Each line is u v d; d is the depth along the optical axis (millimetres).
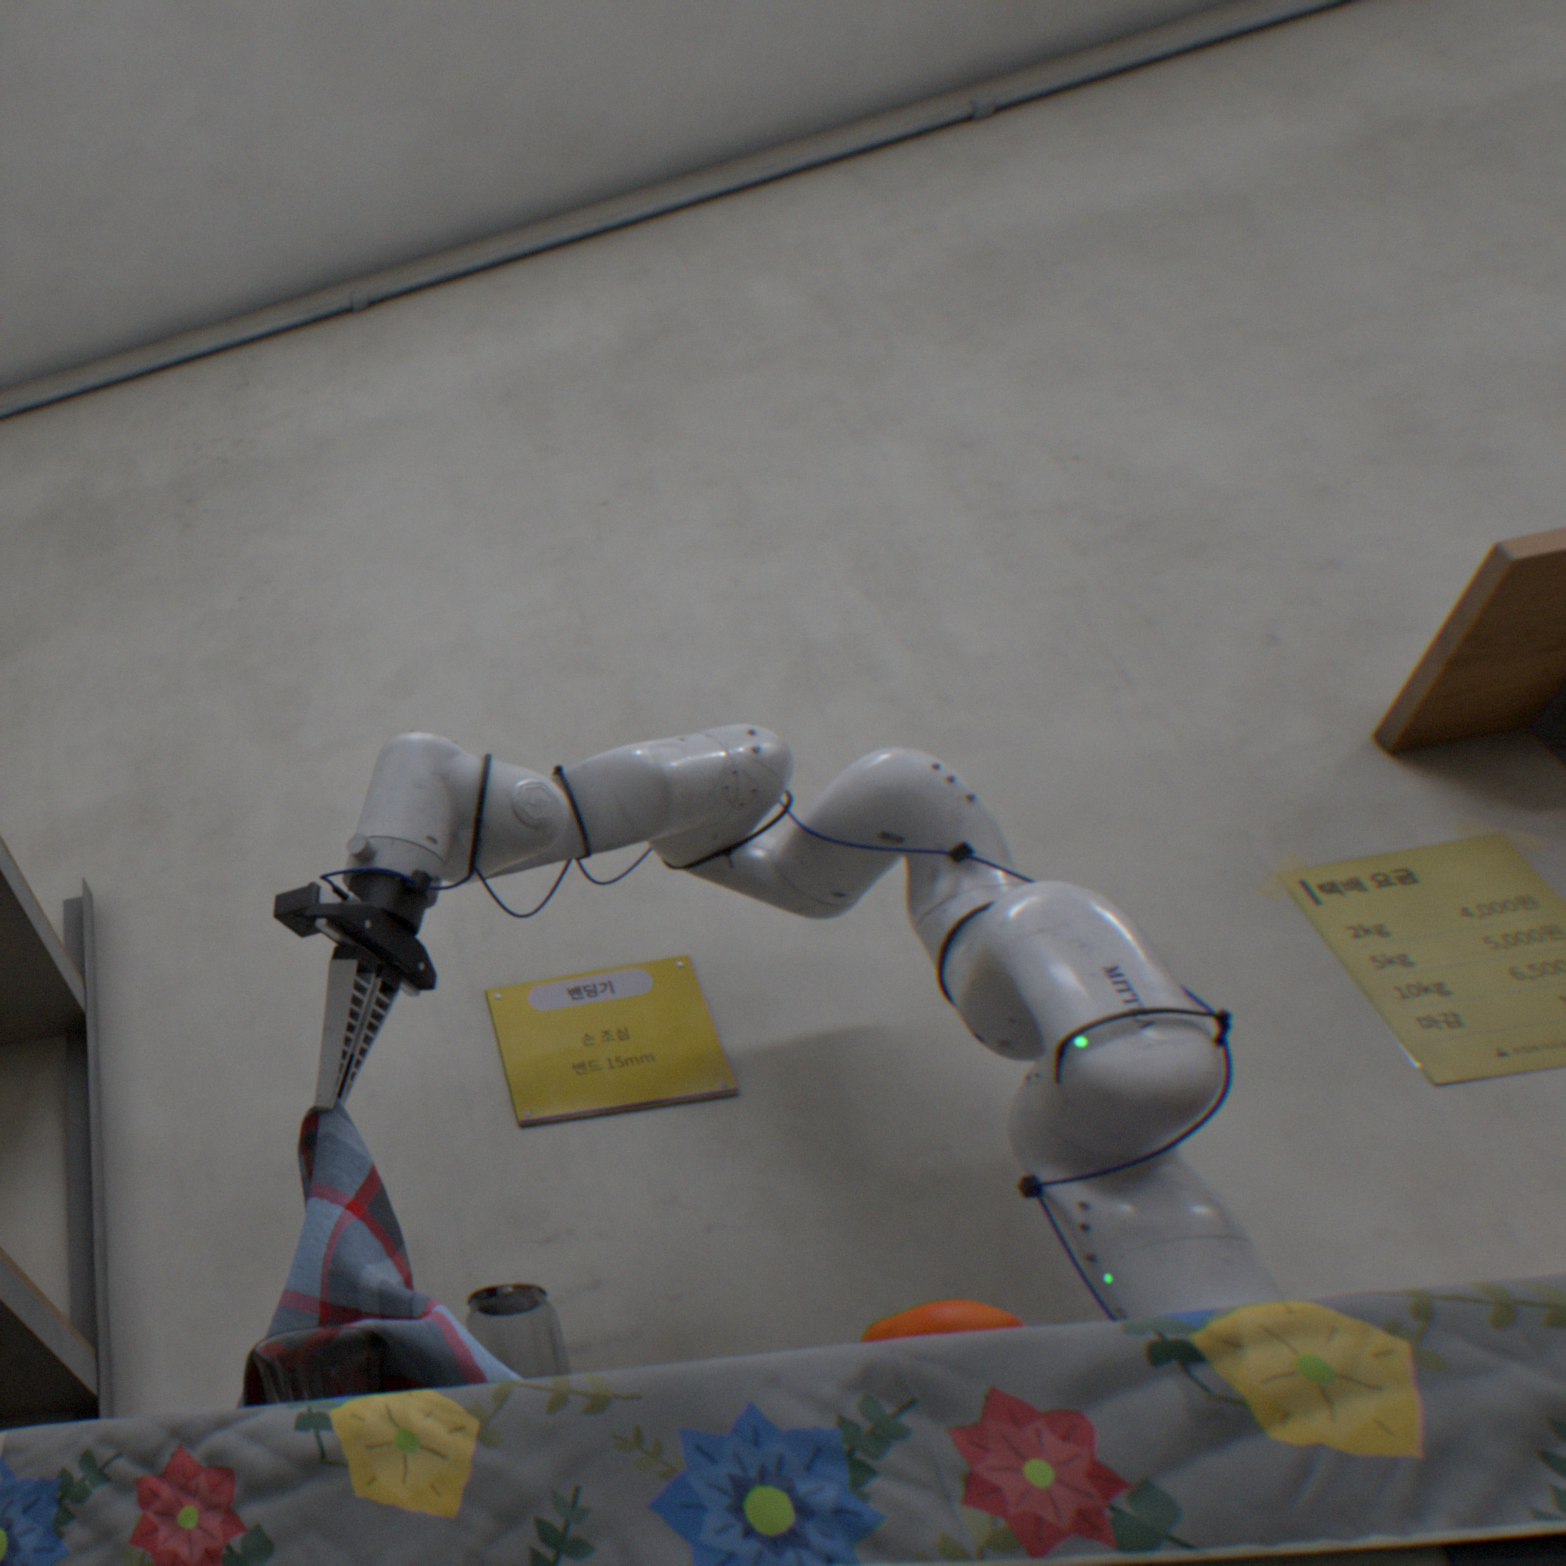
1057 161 1870
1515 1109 1070
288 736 1723
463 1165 1324
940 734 1423
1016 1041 1050
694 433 1797
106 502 2135
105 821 1742
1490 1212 1037
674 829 1148
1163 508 1493
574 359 1964
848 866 1174
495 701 1645
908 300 1809
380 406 2048
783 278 1916
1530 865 1167
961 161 1936
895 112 2050
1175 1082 903
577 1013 1373
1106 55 1966
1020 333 1710
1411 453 1433
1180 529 1471
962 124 1982
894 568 1565
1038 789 1353
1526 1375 515
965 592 1515
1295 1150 1103
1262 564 1415
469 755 1084
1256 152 1757
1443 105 1698
